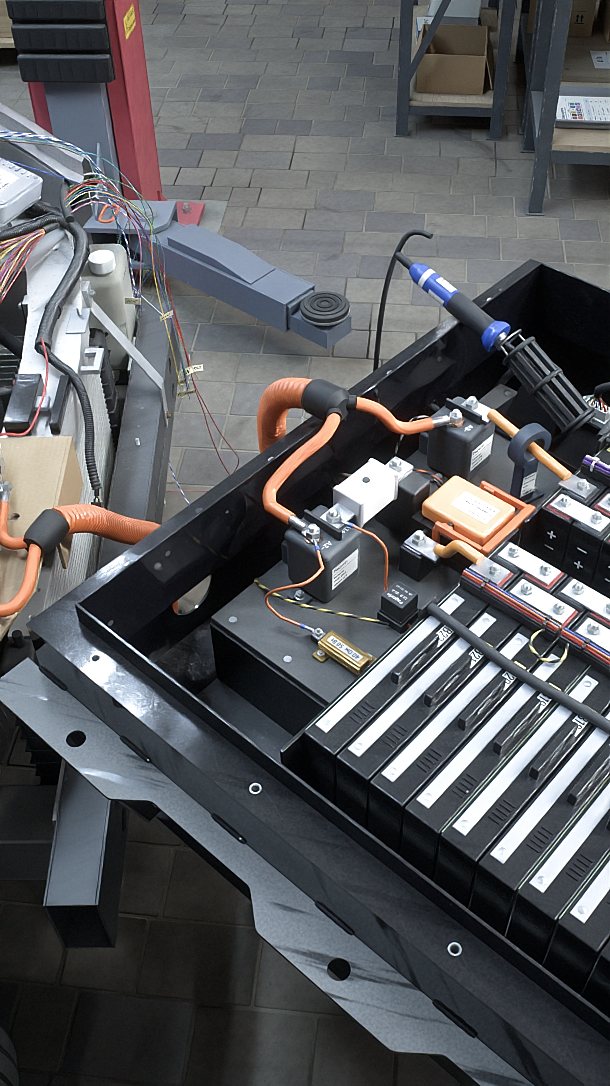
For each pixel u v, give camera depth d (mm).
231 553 1110
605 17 3541
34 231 1601
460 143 3450
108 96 2669
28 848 1250
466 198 3194
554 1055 699
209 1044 1514
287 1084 1474
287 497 1140
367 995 796
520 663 932
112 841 1205
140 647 1130
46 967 1597
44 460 1278
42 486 1246
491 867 799
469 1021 764
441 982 758
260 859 877
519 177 3283
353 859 802
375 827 896
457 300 1227
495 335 1205
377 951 814
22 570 1153
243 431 2459
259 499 1100
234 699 1124
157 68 3942
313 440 1075
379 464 1085
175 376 1891
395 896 781
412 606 1044
